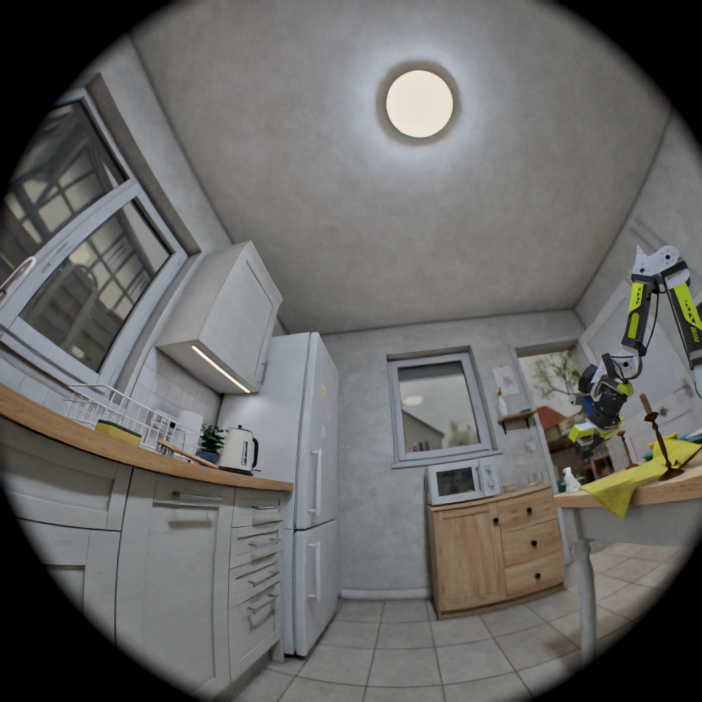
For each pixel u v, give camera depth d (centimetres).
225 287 110.2
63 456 19.9
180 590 32.4
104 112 48.1
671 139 58.0
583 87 64.3
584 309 212.7
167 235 108.6
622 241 140.8
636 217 117.7
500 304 230.8
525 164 115.1
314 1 47.5
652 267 27.8
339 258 184.2
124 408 69.9
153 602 24.4
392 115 96.0
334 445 161.5
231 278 115.7
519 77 72.1
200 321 95.2
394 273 198.5
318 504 99.4
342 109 96.6
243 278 128.9
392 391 229.4
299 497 99.3
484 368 213.3
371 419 204.1
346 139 111.2
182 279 113.7
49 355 45.1
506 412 174.2
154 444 51.0
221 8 41.3
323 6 50.2
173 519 40.0
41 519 12.3
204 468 51.2
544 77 67.9
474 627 70.1
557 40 48.0
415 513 154.2
